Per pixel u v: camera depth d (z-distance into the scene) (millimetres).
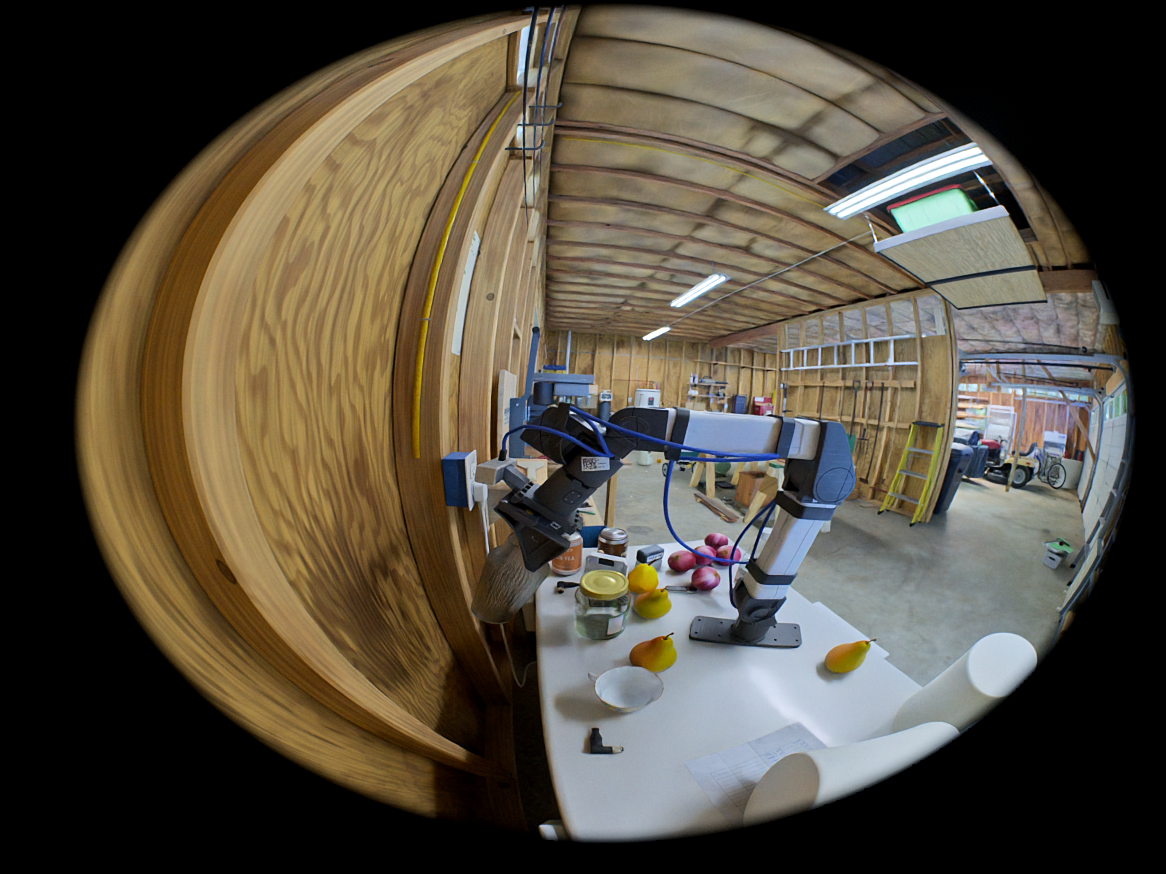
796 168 984
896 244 871
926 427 2255
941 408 2063
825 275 2522
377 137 136
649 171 1327
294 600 100
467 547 891
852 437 3196
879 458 2812
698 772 90
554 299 4467
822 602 1231
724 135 834
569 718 210
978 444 3036
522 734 460
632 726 196
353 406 327
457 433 845
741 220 1799
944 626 618
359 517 326
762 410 7346
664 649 319
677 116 723
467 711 417
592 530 1511
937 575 1123
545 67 260
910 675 410
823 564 1667
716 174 1258
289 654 72
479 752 293
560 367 4651
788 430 318
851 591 1271
